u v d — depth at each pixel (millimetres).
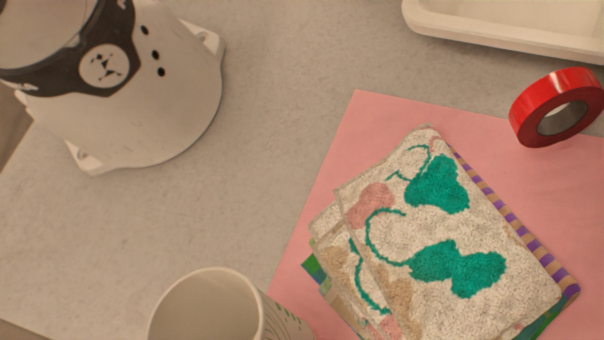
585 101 422
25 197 545
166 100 497
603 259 427
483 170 471
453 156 451
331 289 451
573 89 400
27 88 427
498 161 472
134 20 454
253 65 557
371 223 437
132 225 512
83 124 478
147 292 484
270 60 556
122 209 521
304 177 500
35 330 489
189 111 518
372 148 498
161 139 514
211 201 507
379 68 529
